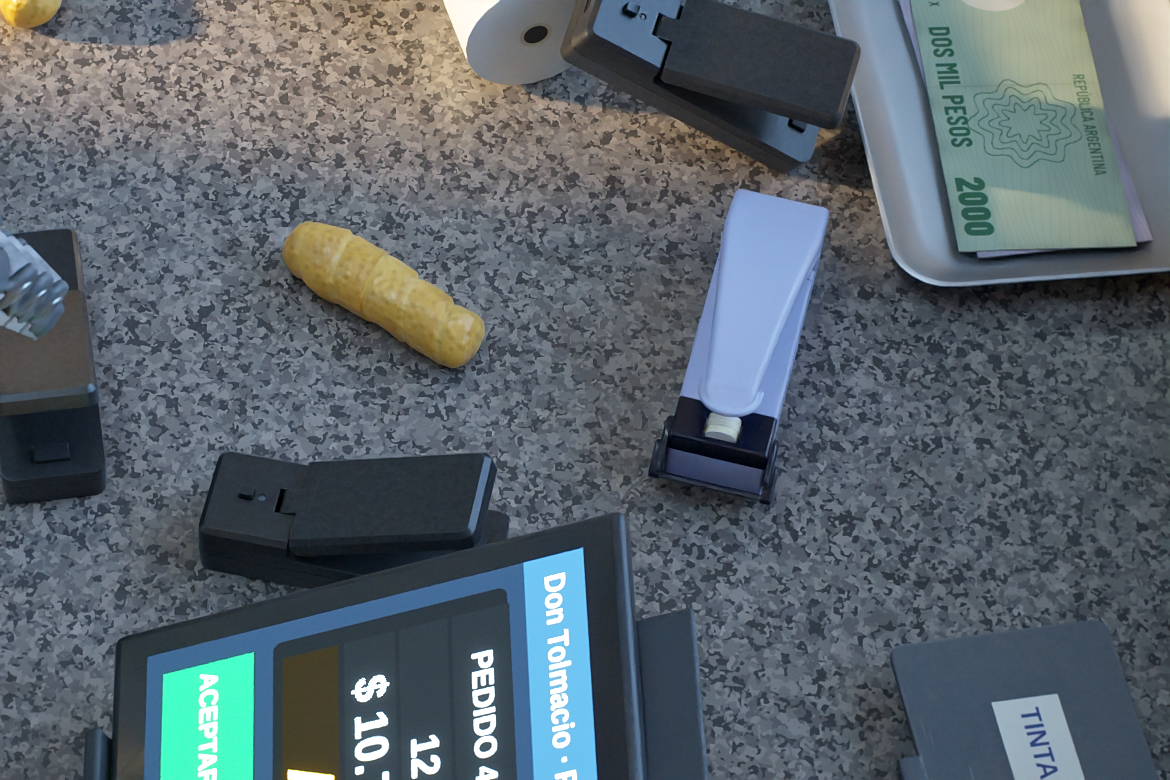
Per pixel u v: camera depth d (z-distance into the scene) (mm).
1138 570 1074
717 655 1050
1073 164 1168
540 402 1106
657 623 950
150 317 1122
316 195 1156
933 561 1073
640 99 1151
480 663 957
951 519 1083
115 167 1161
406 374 1111
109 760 998
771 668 1047
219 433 1095
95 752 993
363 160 1167
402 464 1042
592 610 951
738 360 1058
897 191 1158
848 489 1089
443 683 958
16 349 1064
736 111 1149
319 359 1114
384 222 1150
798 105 1124
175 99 1181
